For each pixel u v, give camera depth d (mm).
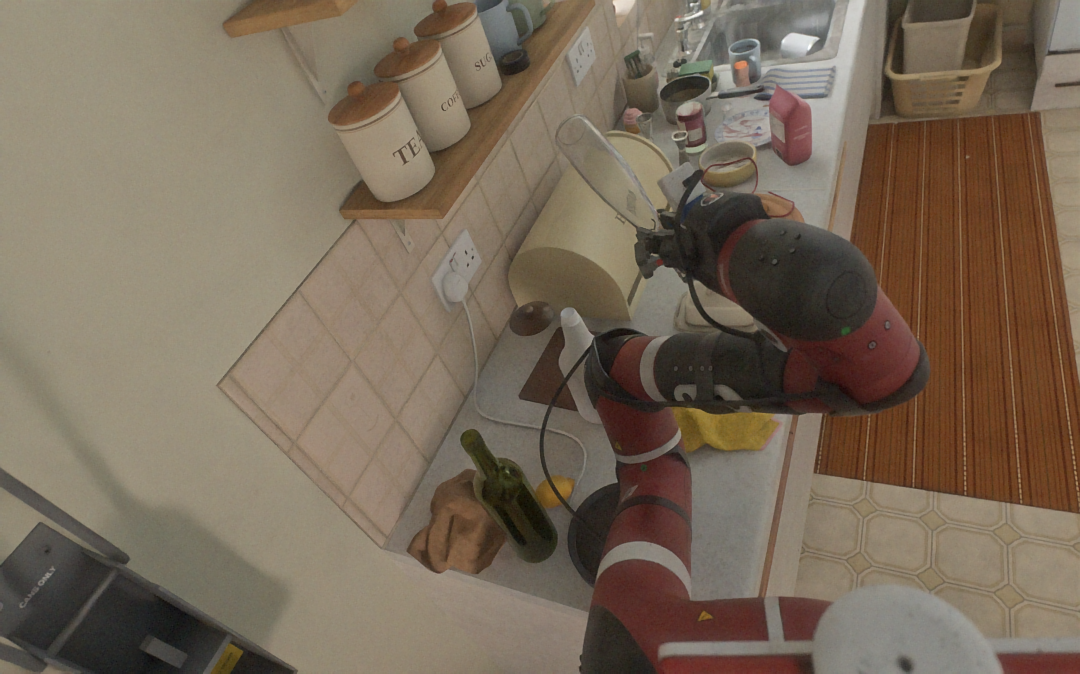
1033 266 2217
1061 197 2387
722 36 2221
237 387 864
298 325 945
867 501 1860
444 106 978
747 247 566
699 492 1035
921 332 2178
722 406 734
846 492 1896
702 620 577
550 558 1037
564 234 1295
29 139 644
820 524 1857
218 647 775
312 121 946
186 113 781
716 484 1035
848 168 2048
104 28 695
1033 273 2198
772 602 581
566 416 1222
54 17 655
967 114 2861
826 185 1438
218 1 805
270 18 765
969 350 2078
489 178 1347
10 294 641
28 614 674
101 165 704
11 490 570
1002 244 2320
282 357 924
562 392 1262
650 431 920
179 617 822
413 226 1150
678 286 1366
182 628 810
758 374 624
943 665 306
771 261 534
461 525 1074
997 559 1660
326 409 1005
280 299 922
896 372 557
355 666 1120
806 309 513
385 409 1124
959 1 2870
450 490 1090
